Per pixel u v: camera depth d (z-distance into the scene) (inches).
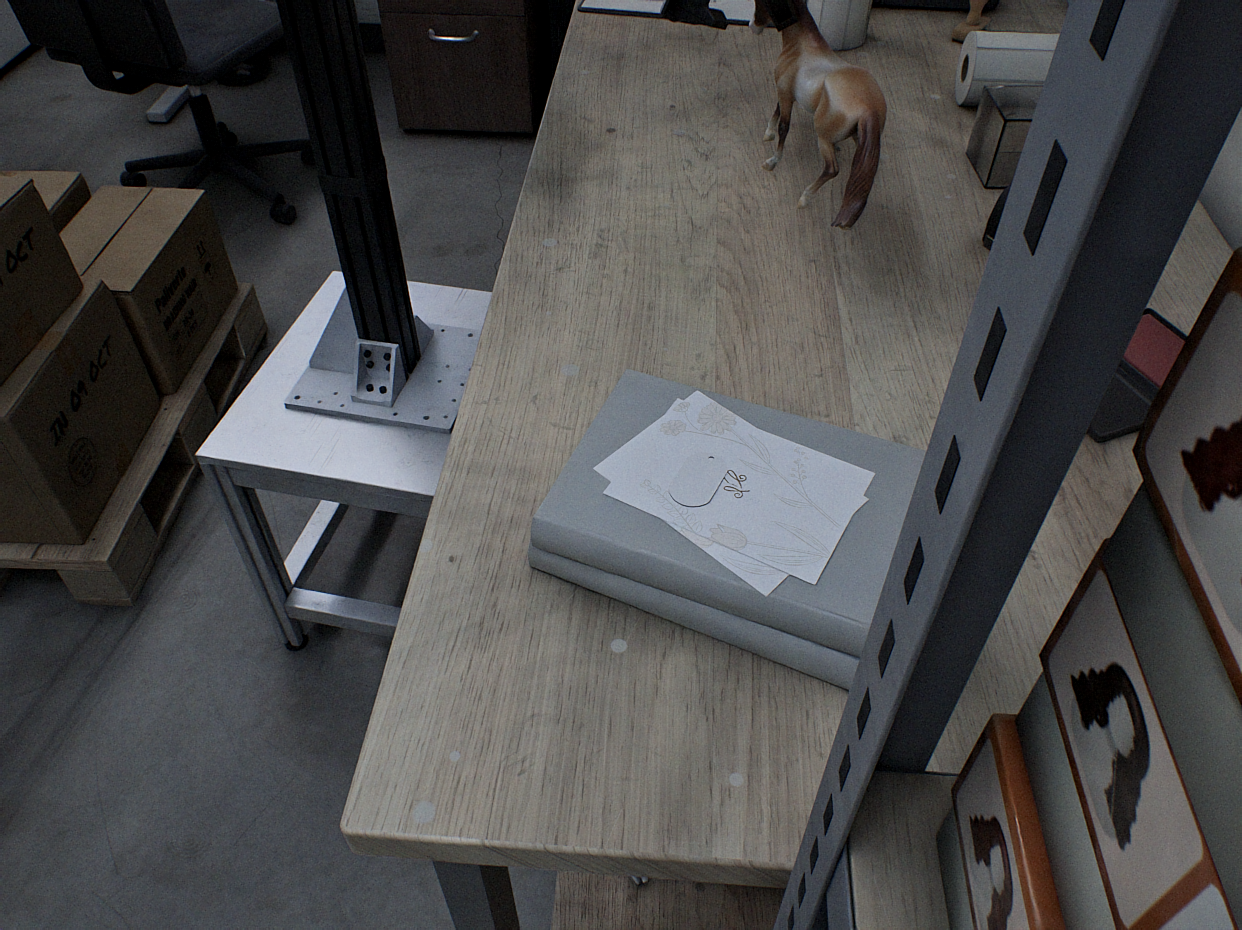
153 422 73.00
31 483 60.23
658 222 37.90
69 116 119.61
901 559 10.95
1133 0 5.91
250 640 65.25
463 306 60.76
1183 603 7.60
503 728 22.49
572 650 23.99
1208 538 7.02
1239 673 6.58
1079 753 9.58
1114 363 9.07
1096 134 6.33
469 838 20.66
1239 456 6.69
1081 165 6.55
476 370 31.59
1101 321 8.75
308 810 56.86
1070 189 6.71
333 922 52.43
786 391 30.81
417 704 22.93
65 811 56.86
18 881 54.02
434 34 106.16
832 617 22.16
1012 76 42.56
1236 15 6.83
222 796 57.48
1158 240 8.13
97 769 58.72
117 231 73.86
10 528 63.53
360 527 72.30
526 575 25.64
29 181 59.09
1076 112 6.68
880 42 50.05
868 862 13.72
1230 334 6.86
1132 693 8.58
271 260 97.27
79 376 63.39
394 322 52.08
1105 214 7.99
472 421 29.87
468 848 20.76
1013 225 7.83
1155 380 30.29
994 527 10.81
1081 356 9.04
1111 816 8.86
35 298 60.32
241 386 83.66
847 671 22.65
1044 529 26.72
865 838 13.96
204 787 57.89
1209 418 7.08
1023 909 10.31
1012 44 42.41
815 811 15.80
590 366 31.71
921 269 35.58
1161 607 7.93
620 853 20.45
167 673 63.45
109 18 82.96
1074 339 8.91
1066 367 9.15
